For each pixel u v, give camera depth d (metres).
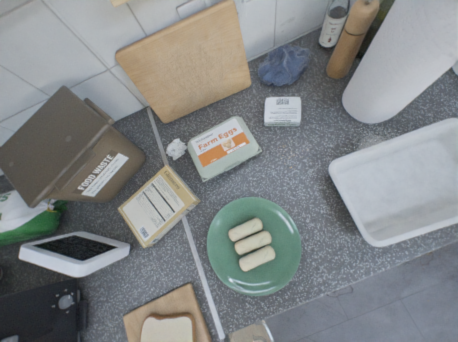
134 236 0.495
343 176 0.447
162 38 0.409
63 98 0.413
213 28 0.422
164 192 0.476
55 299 0.413
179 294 0.425
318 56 0.549
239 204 0.457
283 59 0.491
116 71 0.467
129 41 0.421
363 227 0.371
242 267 0.409
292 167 0.476
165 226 0.452
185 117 0.568
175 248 0.469
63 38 0.375
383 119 0.457
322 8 0.528
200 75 0.490
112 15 0.371
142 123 0.588
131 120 0.598
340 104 0.499
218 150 0.444
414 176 0.422
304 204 0.448
